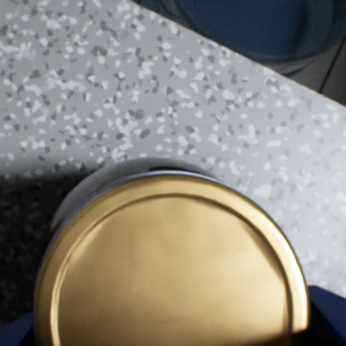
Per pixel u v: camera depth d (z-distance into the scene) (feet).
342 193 0.882
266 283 0.381
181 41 0.879
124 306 0.376
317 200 0.879
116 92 0.871
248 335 0.379
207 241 0.380
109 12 0.876
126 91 0.872
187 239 0.379
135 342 0.375
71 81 0.869
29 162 0.860
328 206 0.880
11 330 0.432
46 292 0.372
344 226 0.880
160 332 0.376
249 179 0.875
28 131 0.862
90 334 0.374
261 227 0.381
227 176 0.874
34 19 0.870
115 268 0.376
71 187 0.862
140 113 0.872
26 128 0.862
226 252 0.380
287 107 0.883
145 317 0.376
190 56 0.879
